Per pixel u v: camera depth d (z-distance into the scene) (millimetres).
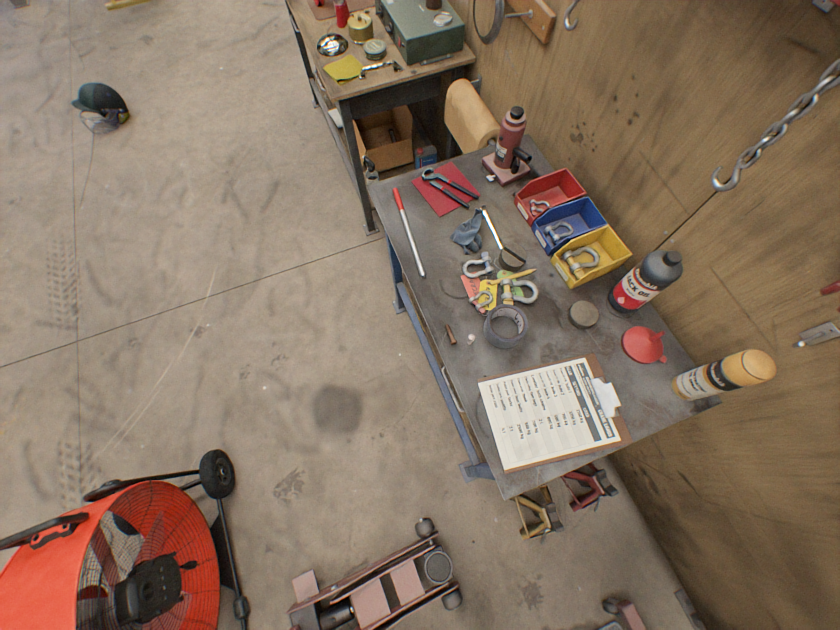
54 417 1793
